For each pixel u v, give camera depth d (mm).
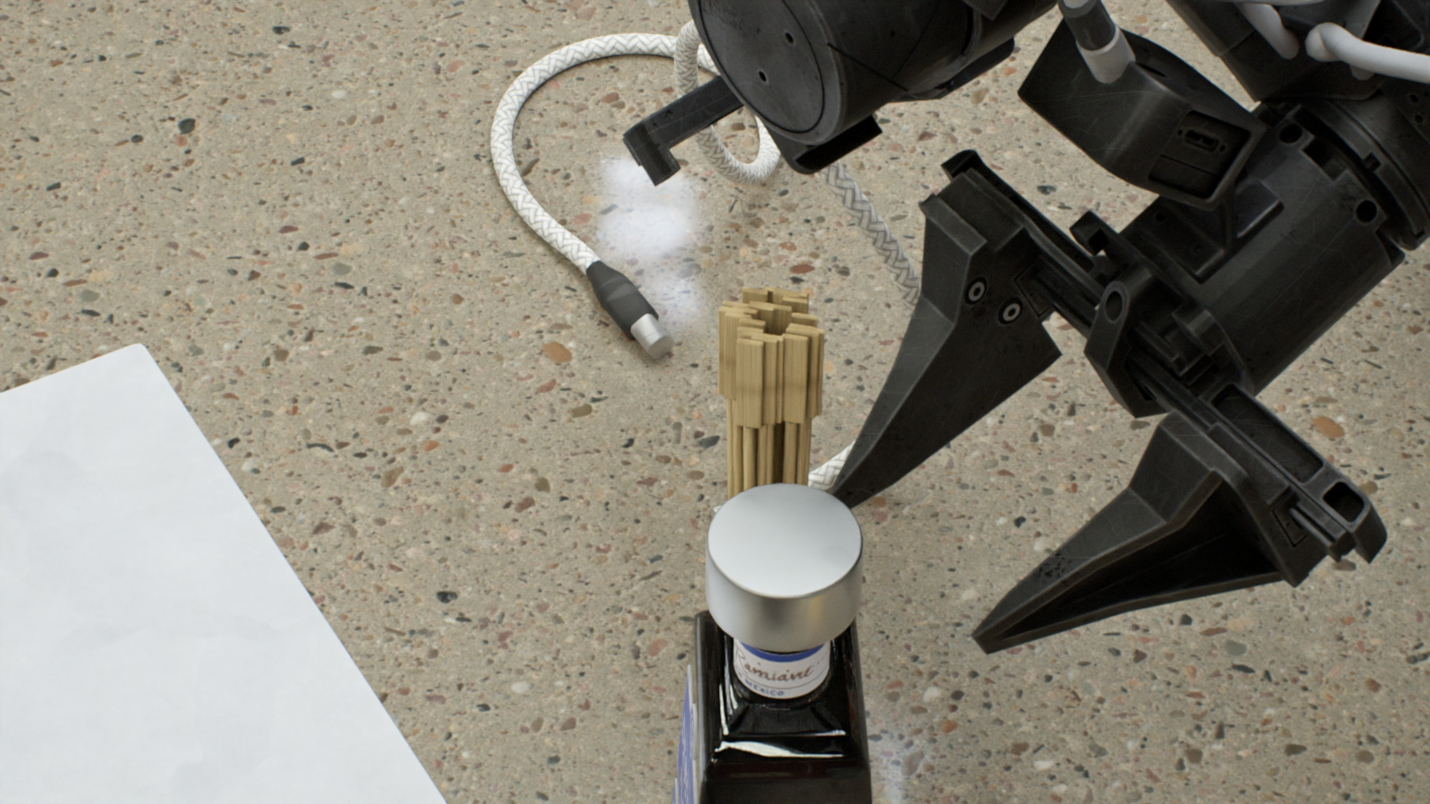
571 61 1263
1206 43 897
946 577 1085
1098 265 914
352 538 1095
